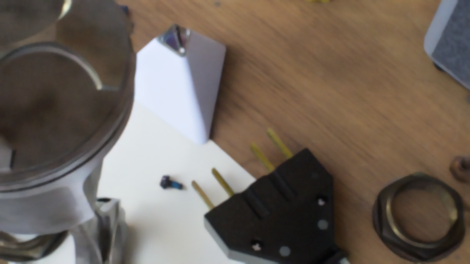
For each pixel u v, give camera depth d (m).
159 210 0.520
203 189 0.529
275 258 0.473
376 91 0.580
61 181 0.238
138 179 0.532
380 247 0.512
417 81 0.586
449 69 0.556
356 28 0.612
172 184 0.523
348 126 0.562
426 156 0.551
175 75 0.519
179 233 0.511
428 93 0.581
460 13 0.504
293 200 0.494
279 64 0.590
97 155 0.241
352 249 0.511
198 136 0.541
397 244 0.504
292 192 0.501
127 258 0.500
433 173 0.544
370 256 0.508
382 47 0.602
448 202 0.521
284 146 0.528
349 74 0.587
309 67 0.589
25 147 0.221
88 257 0.405
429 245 0.498
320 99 0.574
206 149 0.546
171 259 0.501
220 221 0.485
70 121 0.226
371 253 0.509
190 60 0.516
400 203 0.530
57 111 0.226
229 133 0.555
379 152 0.551
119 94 0.234
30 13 0.240
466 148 0.556
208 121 0.549
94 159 0.242
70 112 0.227
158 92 0.542
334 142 0.554
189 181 0.532
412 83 0.585
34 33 0.237
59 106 0.226
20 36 0.237
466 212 0.528
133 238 0.508
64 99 0.227
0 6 0.241
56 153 0.223
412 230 0.519
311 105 0.571
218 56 0.575
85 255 0.404
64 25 0.231
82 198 0.258
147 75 0.539
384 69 0.591
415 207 0.529
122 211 0.470
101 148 0.240
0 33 0.237
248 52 0.595
